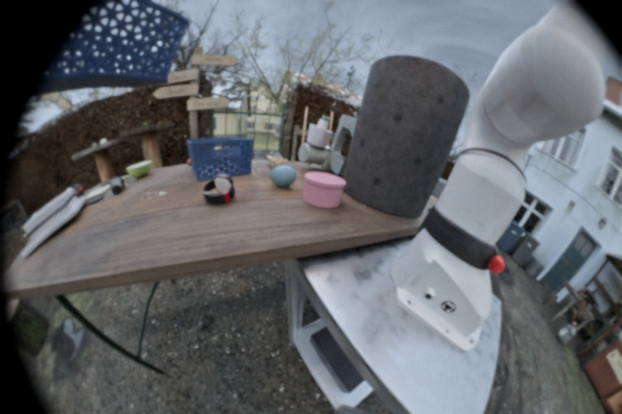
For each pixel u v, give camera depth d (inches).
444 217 6.71
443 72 6.64
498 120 3.60
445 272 6.73
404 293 8.69
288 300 15.78
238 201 10.93
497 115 3.43
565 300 50.06
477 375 4.73
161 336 17.29
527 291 61.87
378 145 12.39
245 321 28.06
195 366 16.85
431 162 11.91
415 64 7.04
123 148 26.69
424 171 12.44
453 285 6.54
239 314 28.83
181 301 25.33
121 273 3.21
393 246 13.56
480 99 4.12
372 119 11.76
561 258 61.01
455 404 3.69
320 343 20.68
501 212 4.56
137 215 6.26
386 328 6.98
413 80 7.96
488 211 4.88
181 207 8.47
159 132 37.77
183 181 12.29
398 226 13.42
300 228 9.64
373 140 12.50
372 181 14.28
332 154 24.70
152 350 14.09
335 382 18.86
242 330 26.29
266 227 8.92
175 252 5.46
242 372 19.80
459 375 4.90
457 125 9.99
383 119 11.03
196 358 18.08
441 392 4.29
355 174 15.44
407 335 6.78
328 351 19.90
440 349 6.19
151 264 4.38
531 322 38.54
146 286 22.93
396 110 10.02
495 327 7.49
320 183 11.58
